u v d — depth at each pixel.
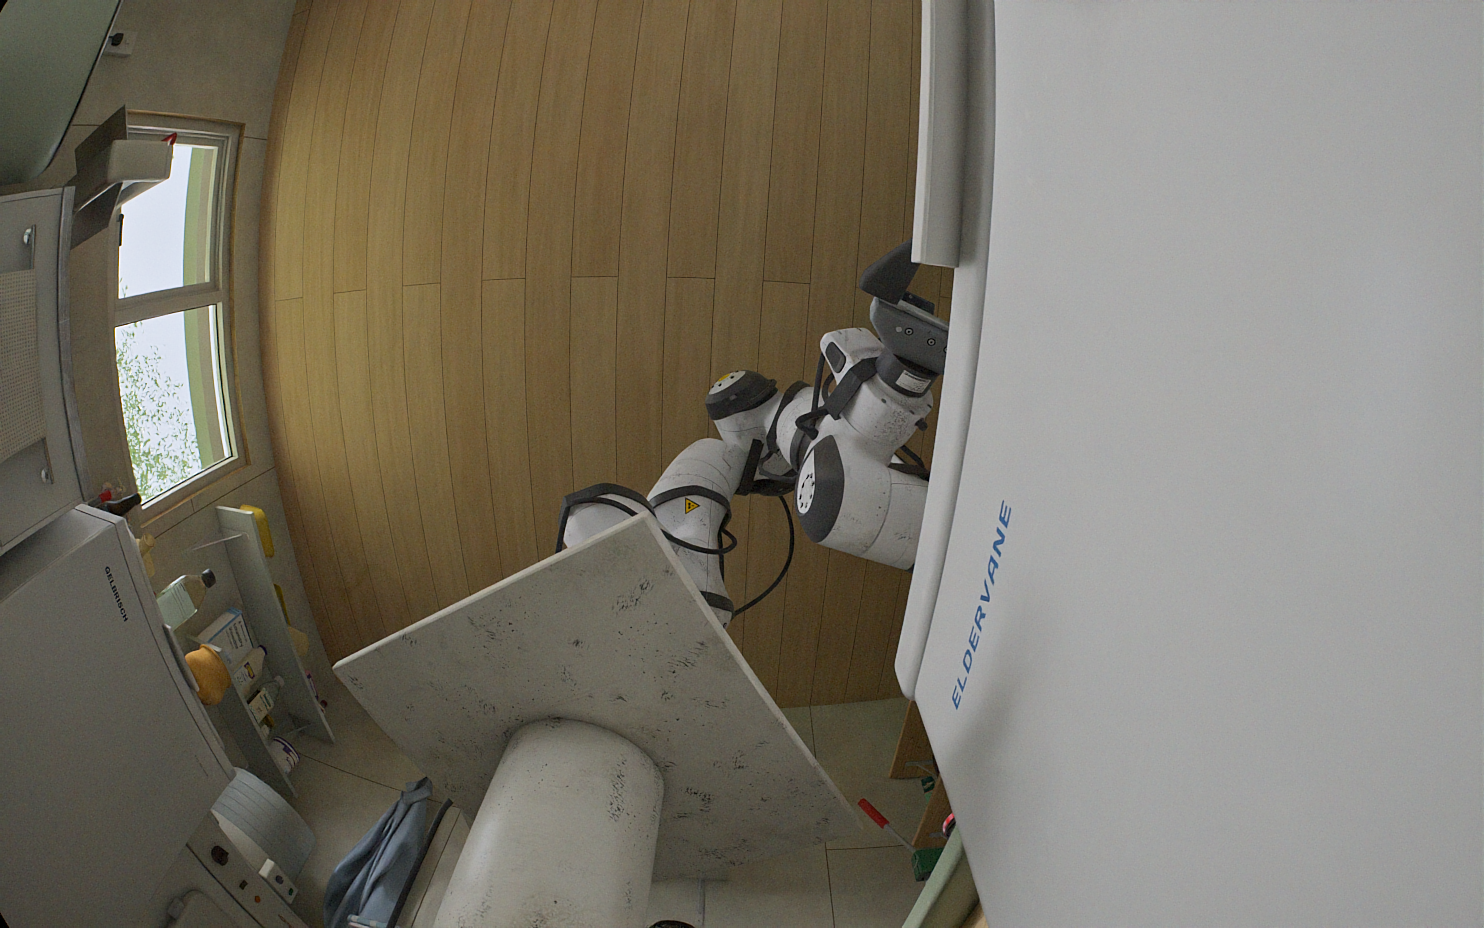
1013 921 0.204
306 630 1.713
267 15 0.905
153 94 0.594
